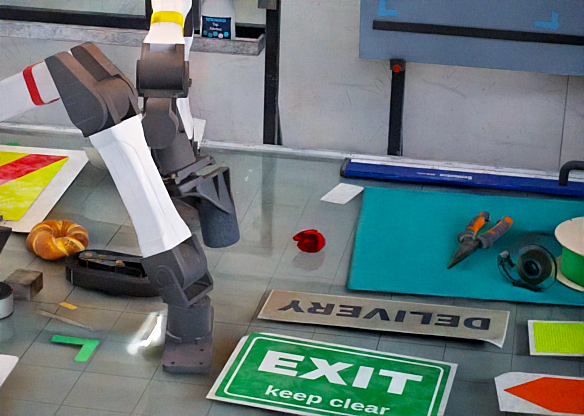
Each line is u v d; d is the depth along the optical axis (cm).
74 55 212.1
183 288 210.7
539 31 430.0
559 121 482.4
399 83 449.0
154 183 210.1
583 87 476.8
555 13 426.5
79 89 205.6
